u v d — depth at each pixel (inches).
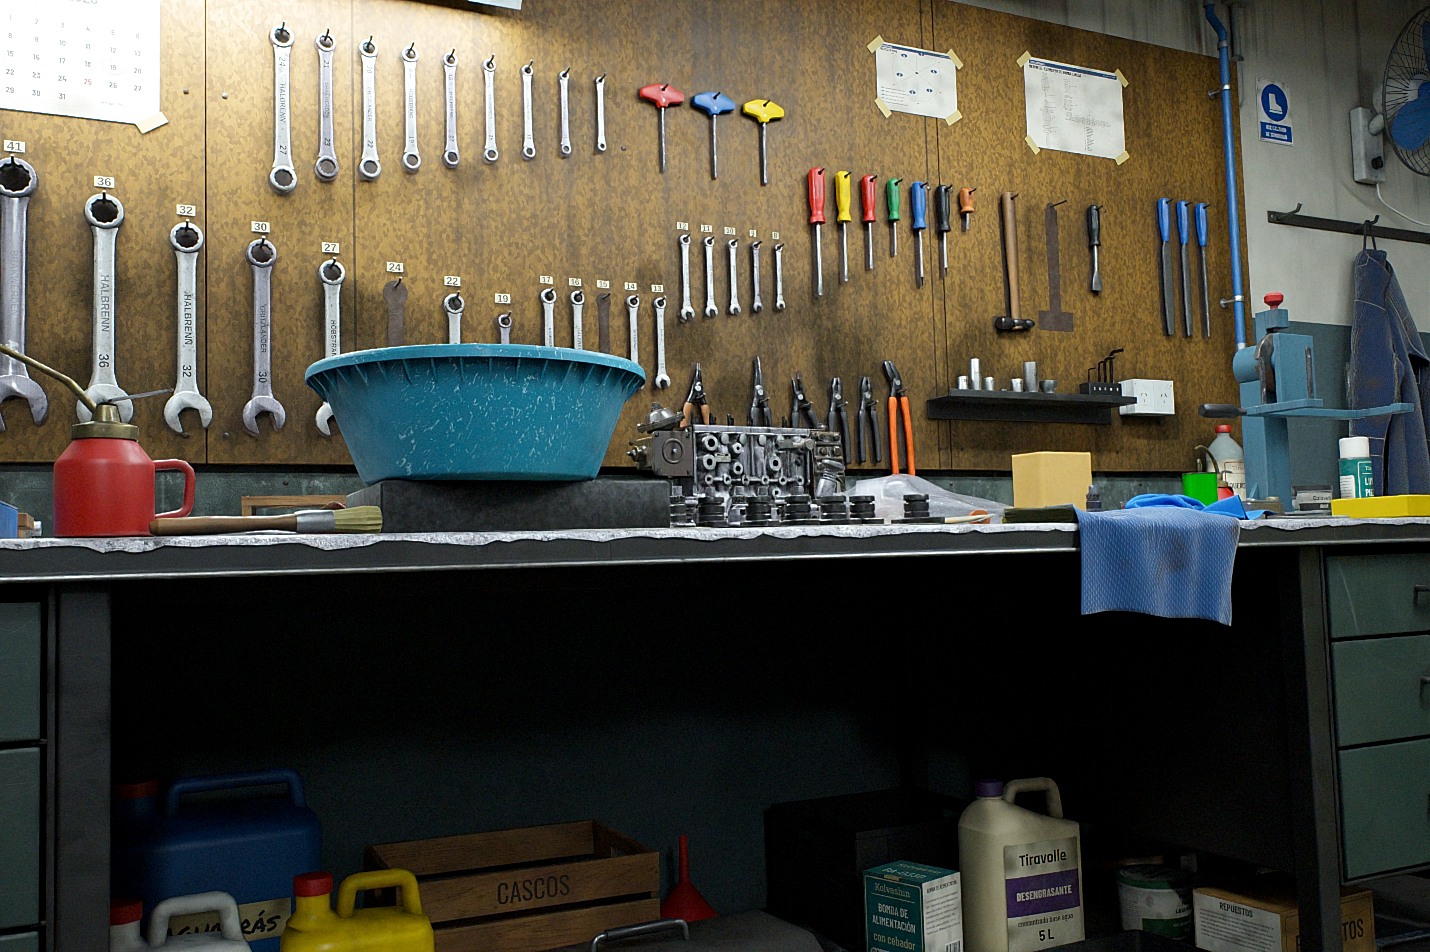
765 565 94.93
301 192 82.58
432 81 87.11
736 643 95.85
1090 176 113.83
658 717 92.54
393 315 84.63
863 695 100.57
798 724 97.73
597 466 54.26
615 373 52.47
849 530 53.06
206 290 79.61
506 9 89.94
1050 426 109.53
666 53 95.45
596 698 90.50
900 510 102.69
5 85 75.25
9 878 39.60
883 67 104.34
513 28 90.07
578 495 53.44
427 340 85.59
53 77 76.44
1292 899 74.74
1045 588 87.79
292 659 81.43
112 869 64.04
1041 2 114.60
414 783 84.31
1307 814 66.67
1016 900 77.72
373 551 44.26
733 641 95.75
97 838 40.88
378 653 83.89
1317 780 66.46
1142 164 116.85
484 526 51.60
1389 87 128.19
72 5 77.21
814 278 99.80
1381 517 71.84
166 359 78.14
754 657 96.45
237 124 81.10
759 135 98.52
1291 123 128.46
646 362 92.77
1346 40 133.50
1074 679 85.13
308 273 82.39
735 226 97.00
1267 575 70.97
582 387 50.94
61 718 40.68
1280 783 70.15
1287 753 69.74
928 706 103.28
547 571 87.23
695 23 96.77
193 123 79.89
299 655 81.64
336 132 83.90
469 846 81.71
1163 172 117.99
